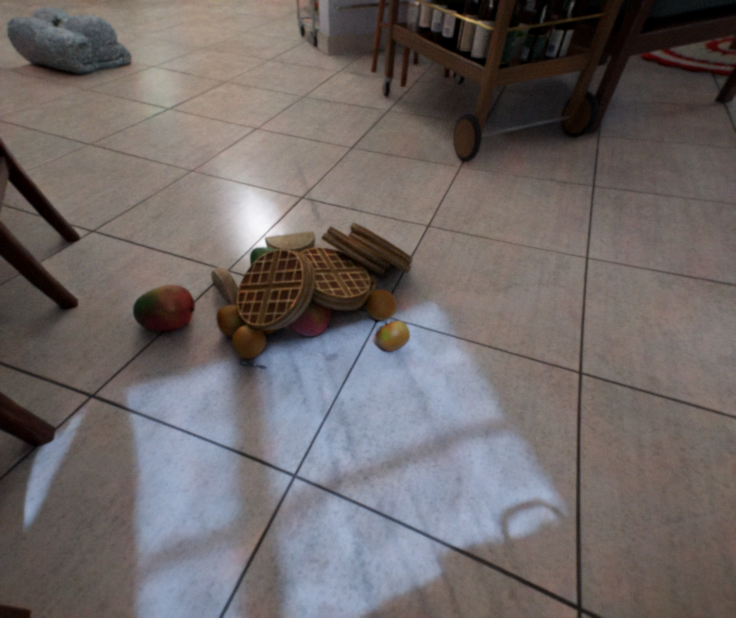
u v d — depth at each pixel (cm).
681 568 65.6
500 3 134.6
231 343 94.6
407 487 71.9
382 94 214.4
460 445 77.5
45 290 97.4
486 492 71.7
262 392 85.2
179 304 92.8
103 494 71.4
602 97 168.6
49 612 60.9
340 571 63.4
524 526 68.3
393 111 198.8
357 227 103.1
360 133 180.7
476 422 81.0
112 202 136.6
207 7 337.5
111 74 222.0
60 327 97.8
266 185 147.5
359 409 82.5
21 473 74.2
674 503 72.0
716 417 83.5
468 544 66.2
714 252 120.1
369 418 81.1
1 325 98.1
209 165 157.0
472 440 78.3
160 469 74.1
